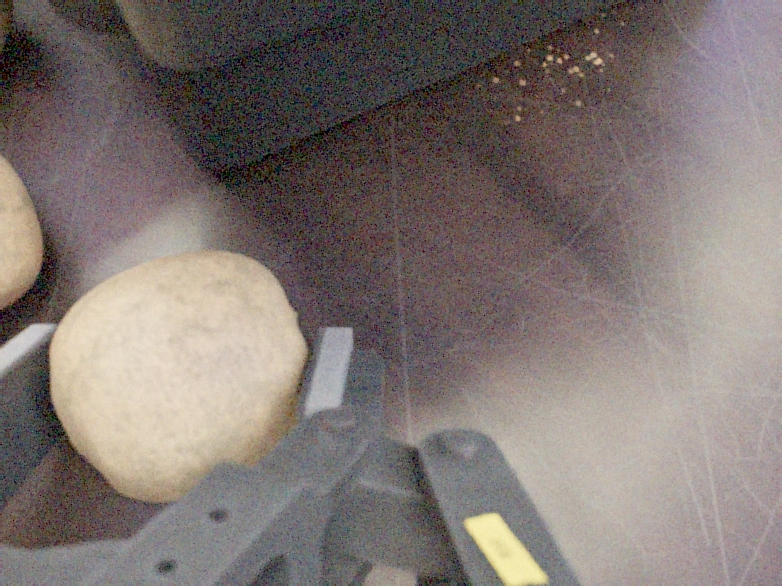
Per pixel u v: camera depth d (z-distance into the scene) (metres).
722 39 0.209
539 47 0.206
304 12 0.097
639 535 0.152
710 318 0.173
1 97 0.195
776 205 0.186
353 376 0.133
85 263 0.175
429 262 0.177
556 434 0.161
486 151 0.191
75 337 0.127
